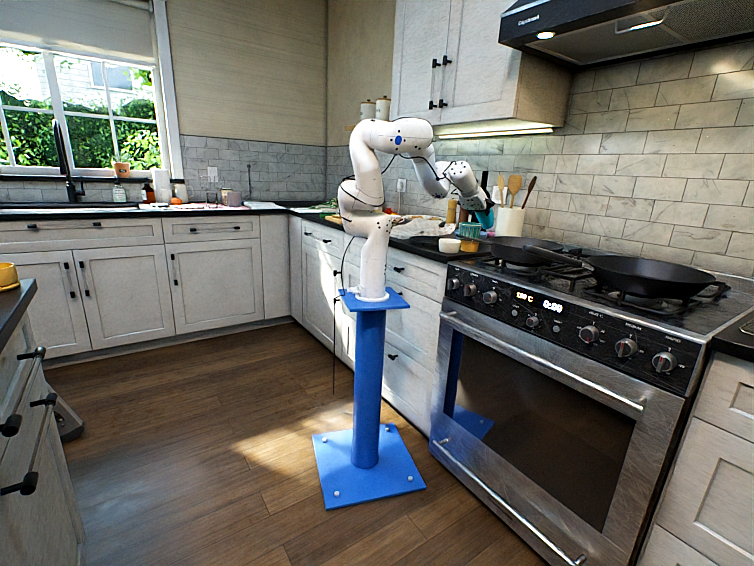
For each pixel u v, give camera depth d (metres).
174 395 1.983
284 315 2.848
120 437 1.666
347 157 3.015
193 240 2.340
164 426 1.748
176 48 2.512
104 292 2.156
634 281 0.883
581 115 1.486
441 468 1.579
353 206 1.227
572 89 1.502
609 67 1.383
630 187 1.377
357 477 1.495
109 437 1.663
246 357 2.409
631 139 1.355
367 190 1.166
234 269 2.542
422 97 1.747
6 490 0.587
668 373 0.818
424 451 1.671
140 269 2.226
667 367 0.797
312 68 3.048
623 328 0.882
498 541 1.275
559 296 1.008
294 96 3.029
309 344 2.627
